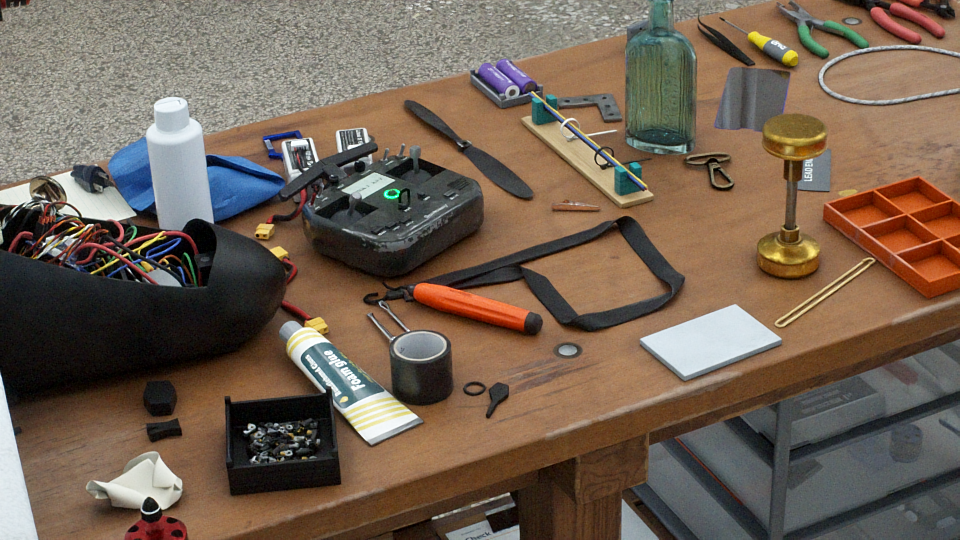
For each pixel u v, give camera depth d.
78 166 1.809
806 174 1.763
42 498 1.371
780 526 1.834
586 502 1.502
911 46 2.004
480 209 1.673
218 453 1.414
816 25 2.050
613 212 1.715
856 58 1.990
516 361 1.508
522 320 1.534
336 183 1.684
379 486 1.371
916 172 1.761
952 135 1.826
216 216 1.711
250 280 1.502
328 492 1.367
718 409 1.490
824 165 1.777
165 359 1.498
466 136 1.861
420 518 1.520
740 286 1.594
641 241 1.662
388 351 1.528
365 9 3.965
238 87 3.650
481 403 1.459
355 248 1.618
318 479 1.369
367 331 1.556
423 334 1.475
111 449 1.423
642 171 1.782
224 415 1.458
